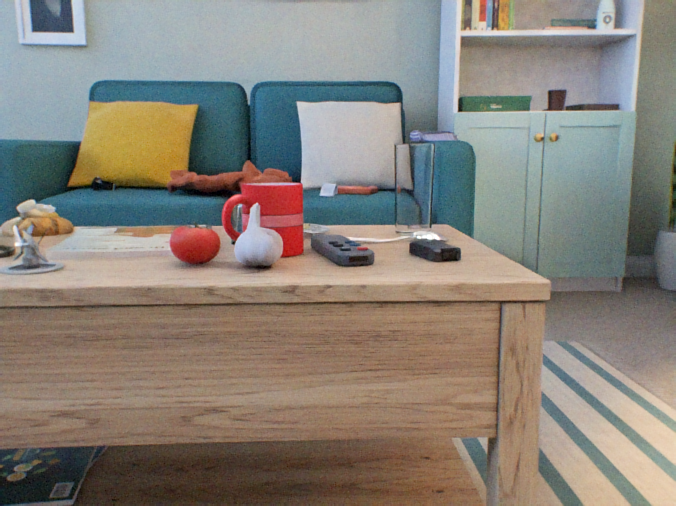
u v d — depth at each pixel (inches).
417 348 27.76
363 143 90.73
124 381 27.52
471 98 100.34
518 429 28.25
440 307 27.51
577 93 110.23
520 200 101.16
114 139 89.67
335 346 27.62
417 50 109.26
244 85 109.13
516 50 108.75
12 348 27.12
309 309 27.32
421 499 34.77
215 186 79.70
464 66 108.84
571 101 110.41
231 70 108.68
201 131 98.42
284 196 32.35
